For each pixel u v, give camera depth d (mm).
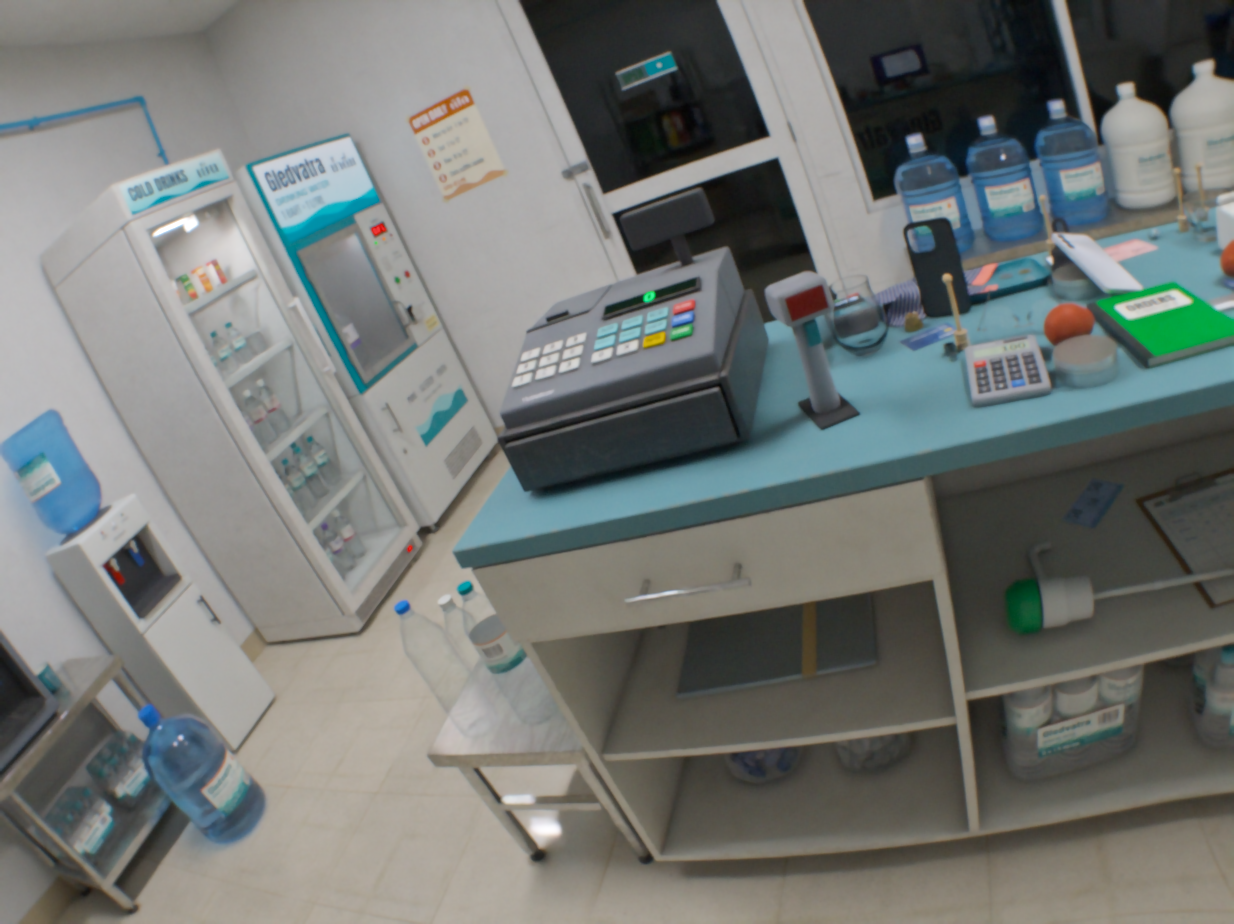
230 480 2667
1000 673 1017
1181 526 1057
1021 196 2569
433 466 3540
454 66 3202
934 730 1406
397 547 3188
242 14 3247
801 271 3332
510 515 1111
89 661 2147
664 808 1477
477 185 3493
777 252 3316
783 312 881
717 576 988
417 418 3501
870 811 1310
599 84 3112
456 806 1899
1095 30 2432
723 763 1574
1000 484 1397
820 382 965
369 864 1804
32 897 1910
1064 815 1098
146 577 2438
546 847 1668
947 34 2641
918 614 1272
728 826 1420
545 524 1040
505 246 3629
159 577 2491
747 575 975
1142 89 2487
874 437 890
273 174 2870
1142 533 1099
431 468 3523
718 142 3124
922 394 931
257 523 2747
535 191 3444
